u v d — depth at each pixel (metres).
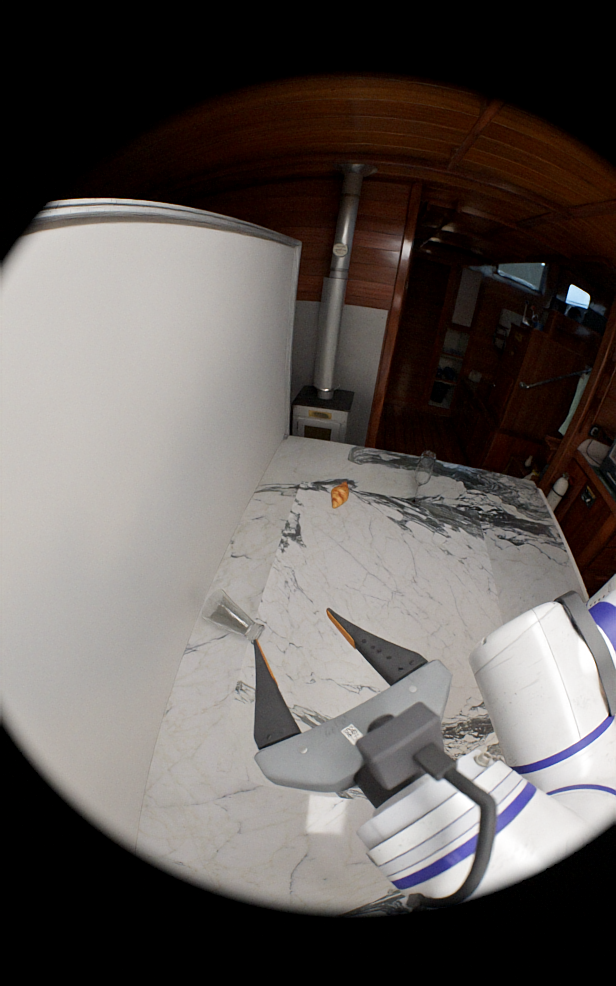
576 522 1.378
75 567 0.260
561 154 0.219
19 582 0.157
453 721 0.540
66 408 0.219
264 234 0.538
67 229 0.100
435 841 0.058
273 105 0.222
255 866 0.206
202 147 0.362
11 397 0.130
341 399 1.442
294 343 1.403
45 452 0.198
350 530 0.981
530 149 0.269
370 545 0.943
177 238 0.291
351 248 0.967
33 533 0.186
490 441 2.410
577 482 1.400
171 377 0.433
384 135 0.409
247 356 0.744
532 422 2.204
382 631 0.724
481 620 0.768
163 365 0.399
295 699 0.559
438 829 0.064
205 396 0.575
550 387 1.973
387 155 0.551
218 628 0.659
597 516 1.201
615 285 1.774
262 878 0.180
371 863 0.247
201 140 0.316
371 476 1.215
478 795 0.060
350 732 0.152
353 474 1.209
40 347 0.150
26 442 0.165
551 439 1.593
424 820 0.071
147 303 0.303
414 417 3.537
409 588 0.836
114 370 0.288
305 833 0.304
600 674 0.131
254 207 0.914
